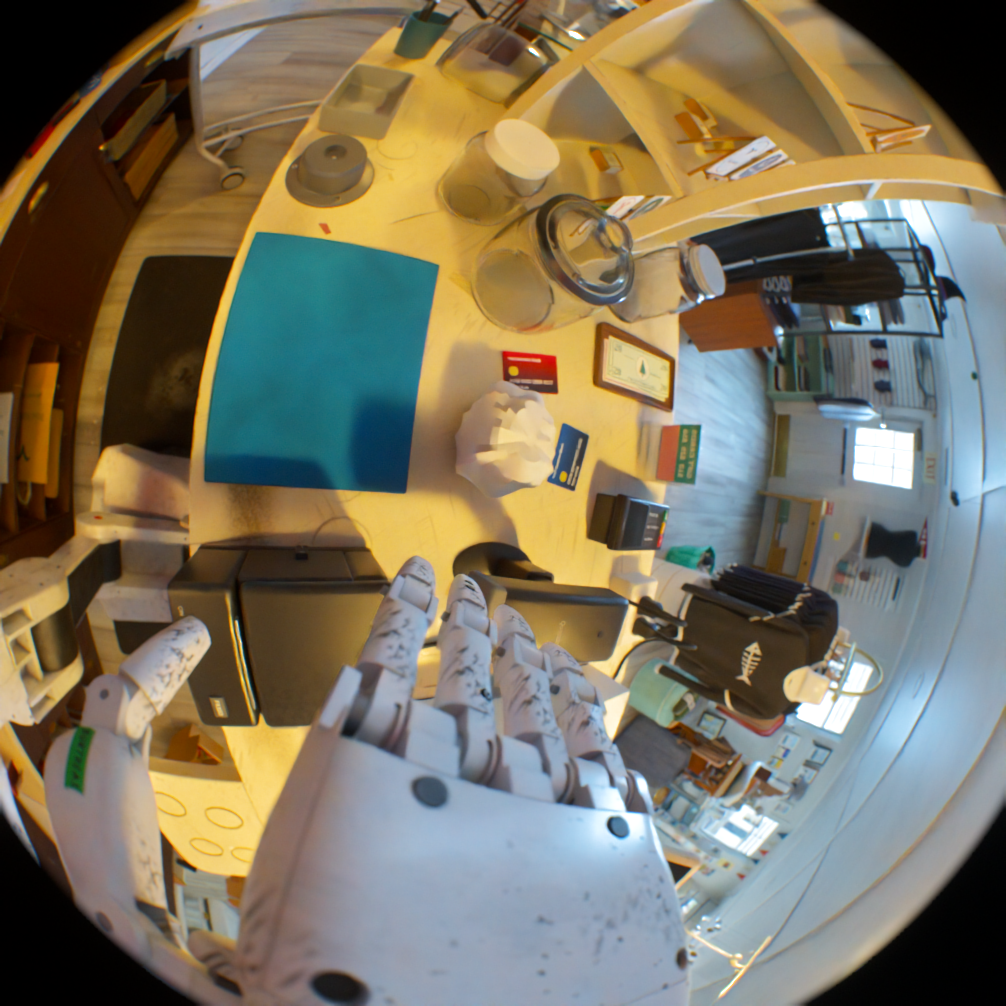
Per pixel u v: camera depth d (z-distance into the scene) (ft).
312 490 1.114
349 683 0.178
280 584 0.761
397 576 0.325
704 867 9.261
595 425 1.696
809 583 9.319
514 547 1.533
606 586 1.911
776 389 10.456
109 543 1.712
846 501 8.754
